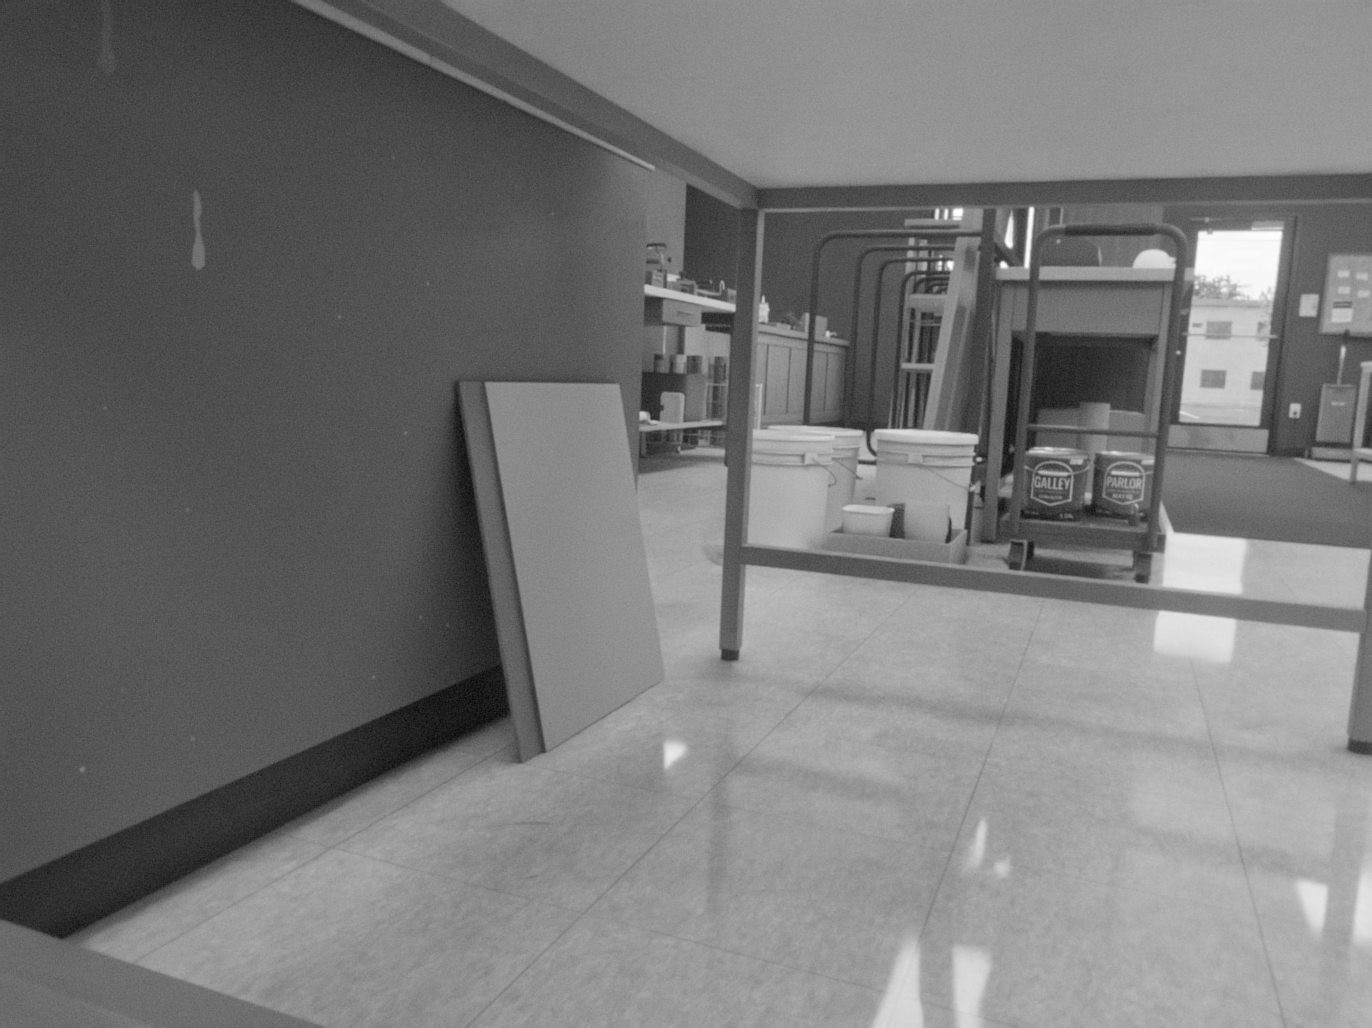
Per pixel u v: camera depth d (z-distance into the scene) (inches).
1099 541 105.02
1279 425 371.71
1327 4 33.74
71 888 36.71
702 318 233.88
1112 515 118.92
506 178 56.10
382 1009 33.45
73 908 36.85
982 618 93.42
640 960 36.87
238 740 42.04
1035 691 71.64
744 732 60.88
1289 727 66.19
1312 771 58.53
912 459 121.36
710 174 62.52
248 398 40.90
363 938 37.50
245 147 39.64
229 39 38.50
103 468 35.31
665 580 104.29
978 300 131.16
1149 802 53.08
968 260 137.48
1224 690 73.89
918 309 192.75
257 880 41.31
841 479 127.91
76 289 33.81
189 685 39.51
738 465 73.92
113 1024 19.05
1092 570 120.83
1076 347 178.61
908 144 56.15
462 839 45.64
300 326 43.12
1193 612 64.15
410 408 50.30
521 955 36.86
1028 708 67.78
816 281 139.14
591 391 66.07
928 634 86.59
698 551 122.12
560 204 61.57
